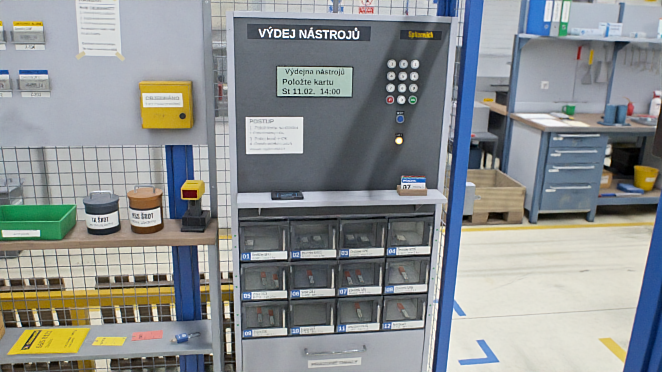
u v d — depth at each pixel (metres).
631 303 3.537
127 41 2.006
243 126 1.943
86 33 1.978
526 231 4.721
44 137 2.064
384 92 1.978
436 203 2.010
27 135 2.053
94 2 1.951
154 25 2.003
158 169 4.249
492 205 4.788
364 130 2.009
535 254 4.258
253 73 1.894
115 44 2.003
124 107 2.073
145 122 2.021
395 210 2.119
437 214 2.145
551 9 4.690
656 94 5.389
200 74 2.077
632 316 3.378
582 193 4.862
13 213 2.106
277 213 2.055
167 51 2.036
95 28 1.977
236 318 2.155
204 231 2.099
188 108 2.028
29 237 1.965
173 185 2.226
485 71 6.996
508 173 5.324
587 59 5.180
